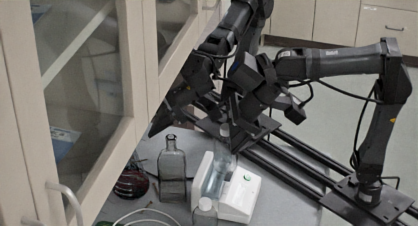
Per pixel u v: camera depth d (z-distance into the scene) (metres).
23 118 0.629
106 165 0.880
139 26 0.923
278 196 1.723
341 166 1.794
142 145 1.898
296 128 3.461
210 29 3.012
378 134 1.511
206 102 1.650
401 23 3.800
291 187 1.752
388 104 1.433
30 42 0.618
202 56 1.539
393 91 1.414
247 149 1.852
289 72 1.441
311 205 1.694
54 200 0.729
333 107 3.621
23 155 0.646
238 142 1.550
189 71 1.529
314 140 3.376
